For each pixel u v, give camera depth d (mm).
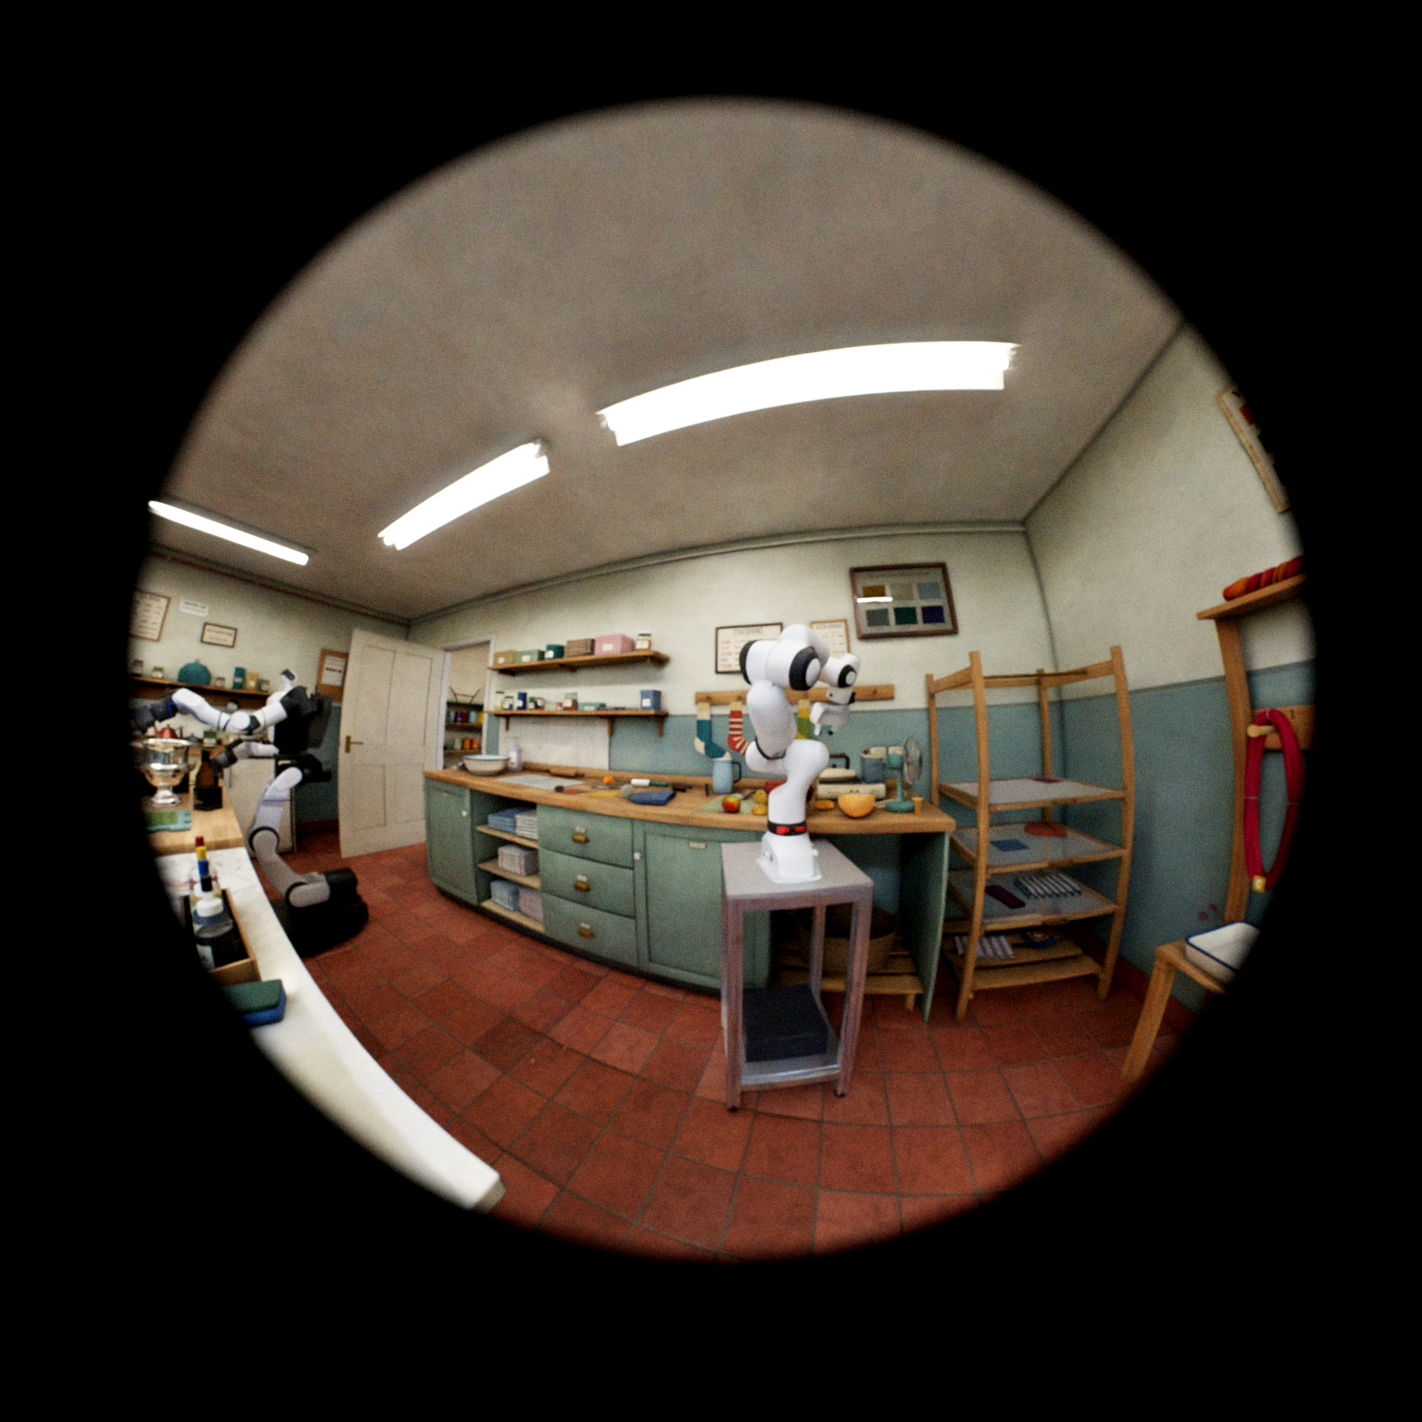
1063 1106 373
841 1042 688
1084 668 1075
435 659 2805
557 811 1437
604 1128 526
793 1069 671
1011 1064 581
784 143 279
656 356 865
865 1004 1036
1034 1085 477
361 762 2050
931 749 1539
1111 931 734
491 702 2552
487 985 1034
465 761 1825
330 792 2238
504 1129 453
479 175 264
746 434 1231
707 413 1044
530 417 1050
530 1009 959
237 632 1504
